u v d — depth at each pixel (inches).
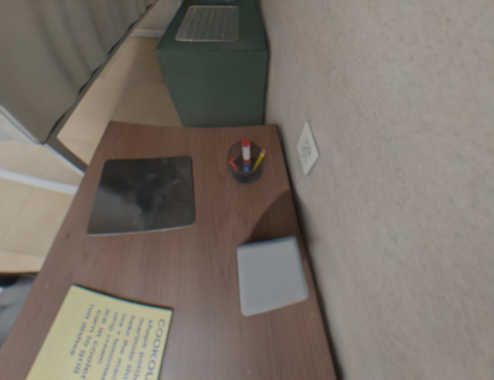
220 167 14.86
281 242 6.73
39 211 12.99
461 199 2.29
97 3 19.64
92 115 35.35
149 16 70.56
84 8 16.58
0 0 6.71
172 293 4.96
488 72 2.57
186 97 28.67
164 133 16.64
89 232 6.11
